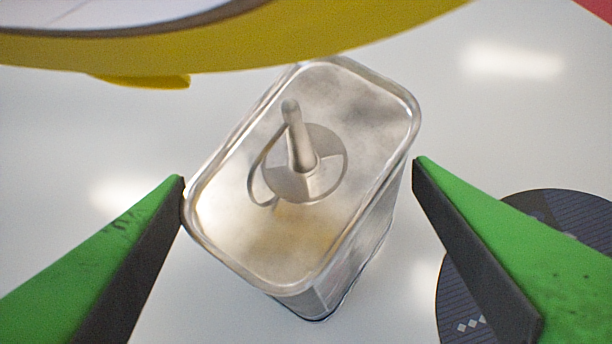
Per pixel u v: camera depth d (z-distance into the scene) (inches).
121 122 10.66
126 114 10.74
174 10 2.09
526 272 3.01
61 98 11.12
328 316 8.33
